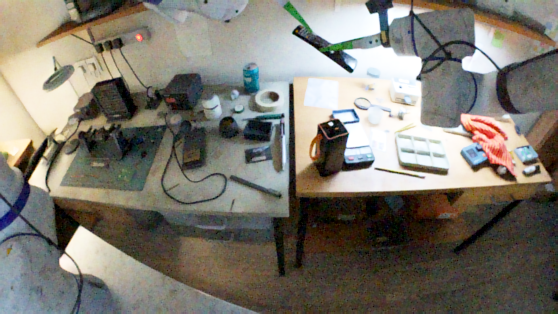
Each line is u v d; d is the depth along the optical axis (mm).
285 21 832
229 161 743
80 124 937
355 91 912
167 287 515
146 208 657
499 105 358
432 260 1168
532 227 1162
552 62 213
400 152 682
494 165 646
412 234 1128
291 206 1468
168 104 895
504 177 611
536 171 610
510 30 520
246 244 1326
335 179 658
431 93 422
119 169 740
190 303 493
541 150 1193
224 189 674
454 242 1213
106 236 1351
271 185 681
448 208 1071
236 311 483
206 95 816
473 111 416
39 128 1260
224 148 778
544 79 233
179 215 708
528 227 1170
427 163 668
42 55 861
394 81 854
